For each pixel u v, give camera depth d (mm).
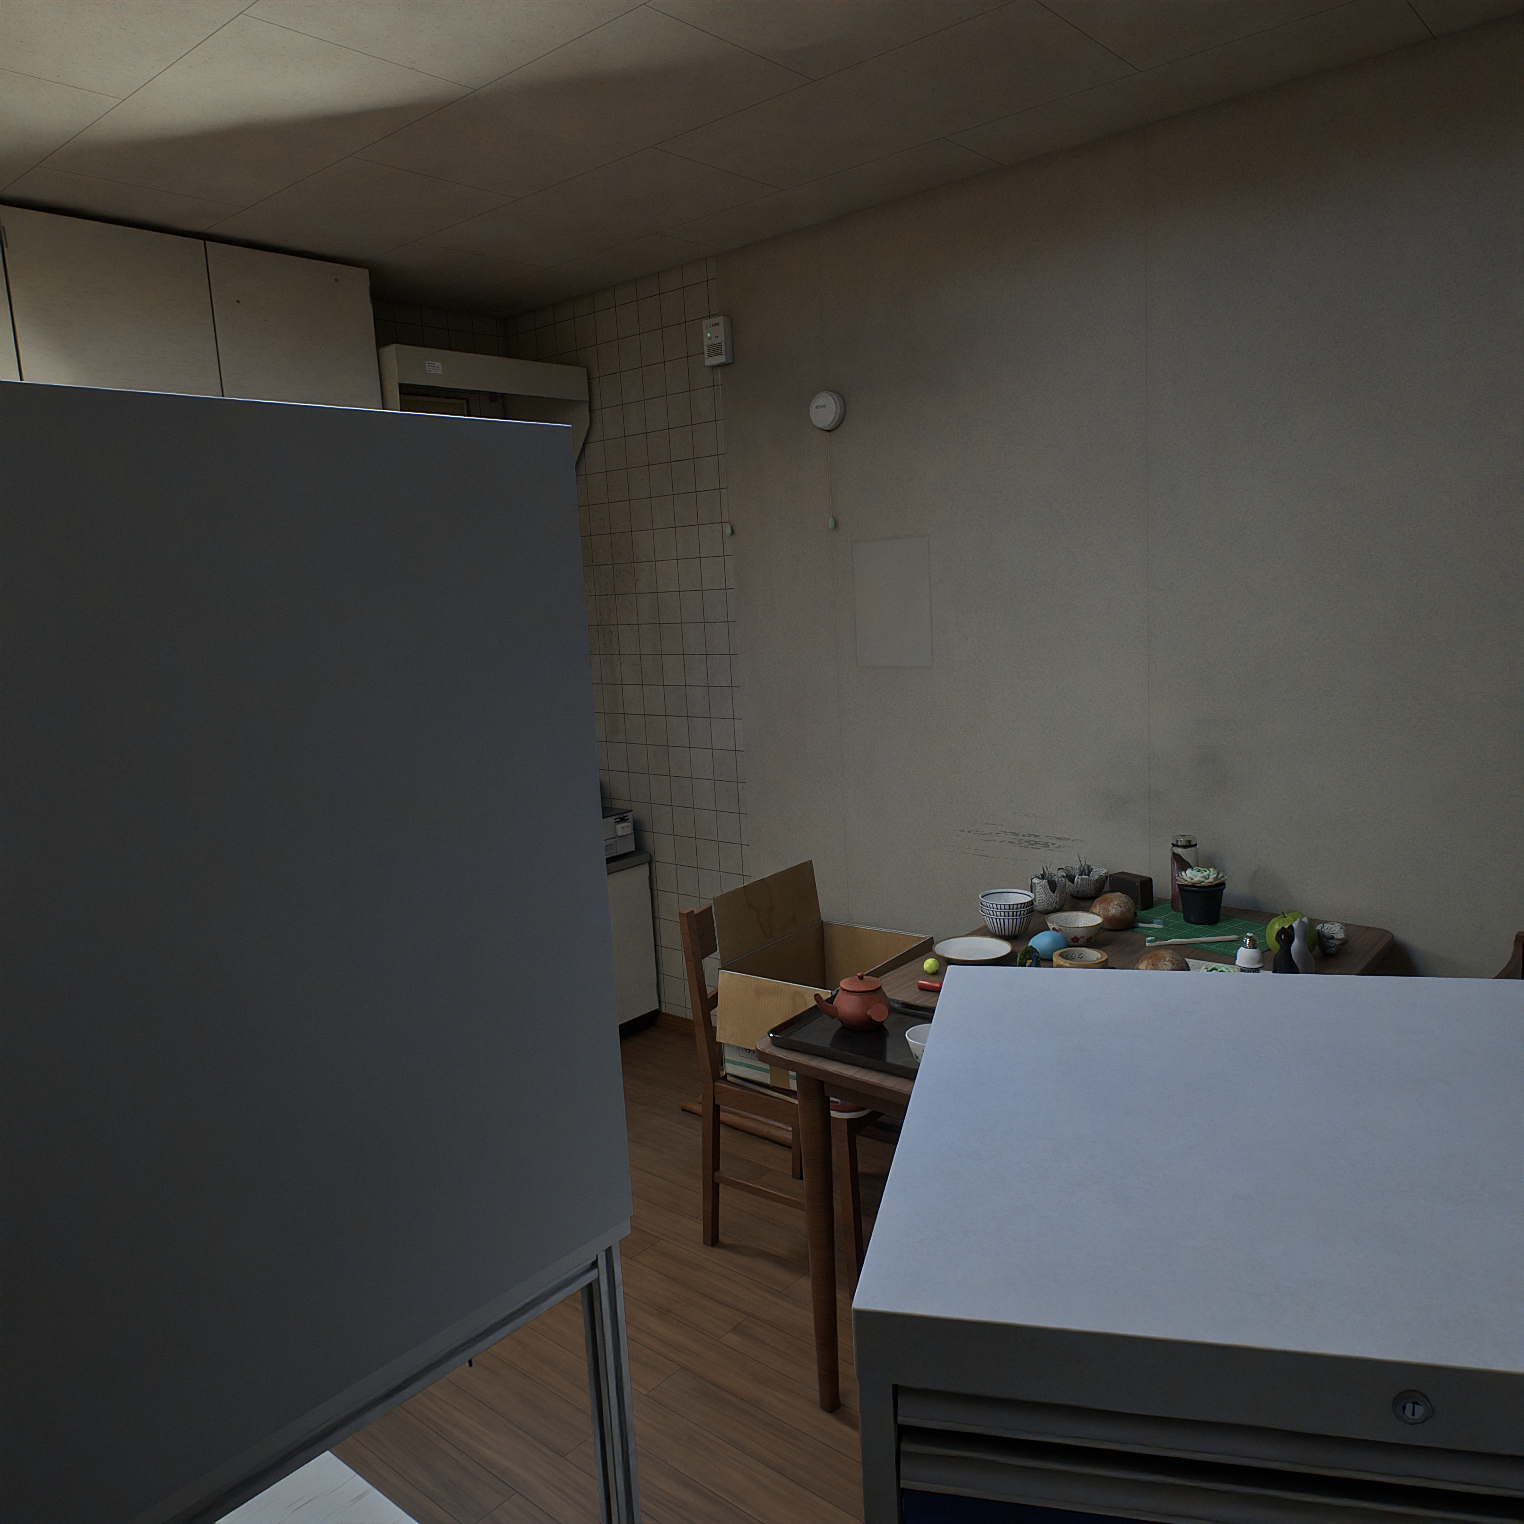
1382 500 2429
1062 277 2796
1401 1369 744
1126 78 2357
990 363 2949
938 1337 816
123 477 883
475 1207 1168
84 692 870
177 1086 938
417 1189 1115
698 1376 2311
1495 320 2257
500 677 1156
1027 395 2898
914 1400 835
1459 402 2315
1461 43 2227
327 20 1941
